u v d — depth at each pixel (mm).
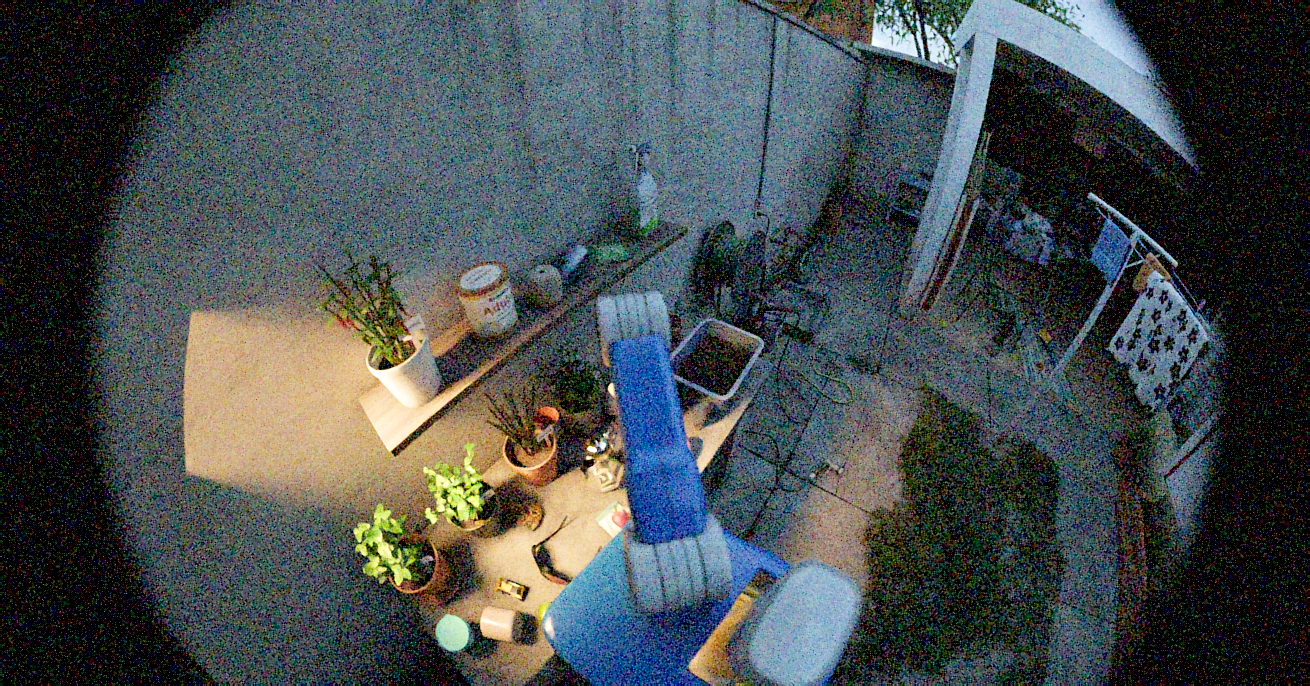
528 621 718
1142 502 982
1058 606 972
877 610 1310
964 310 2764
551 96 695
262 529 431
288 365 451
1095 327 2900
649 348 465
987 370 2412
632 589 347
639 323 473
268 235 352
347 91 359
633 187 929
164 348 220
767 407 2247
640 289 1357
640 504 380
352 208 467
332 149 389
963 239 2171
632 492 386
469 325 757
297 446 497
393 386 538
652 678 374
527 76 621
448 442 864
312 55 275
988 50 1250
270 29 188
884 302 3065
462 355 689
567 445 1095
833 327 2799
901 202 4243
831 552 1565
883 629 1235
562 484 1000
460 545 846
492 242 759
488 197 699
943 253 2331
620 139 937
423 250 625
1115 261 670
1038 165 3424
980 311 3016
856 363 2503
